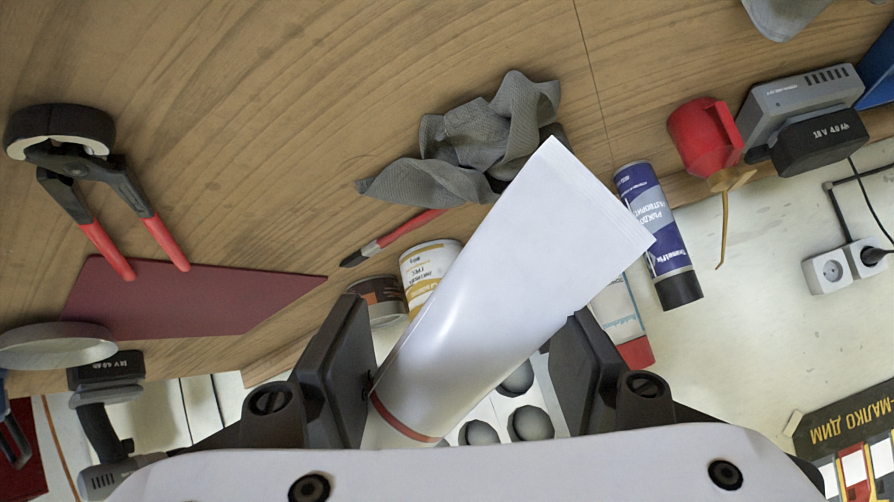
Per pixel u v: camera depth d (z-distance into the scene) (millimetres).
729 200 620
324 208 336
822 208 584
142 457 371
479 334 96
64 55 79
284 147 229
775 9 237
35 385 310
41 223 138
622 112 369
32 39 64
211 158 197
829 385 578
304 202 309
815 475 70
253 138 203
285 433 52
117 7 80
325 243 408
